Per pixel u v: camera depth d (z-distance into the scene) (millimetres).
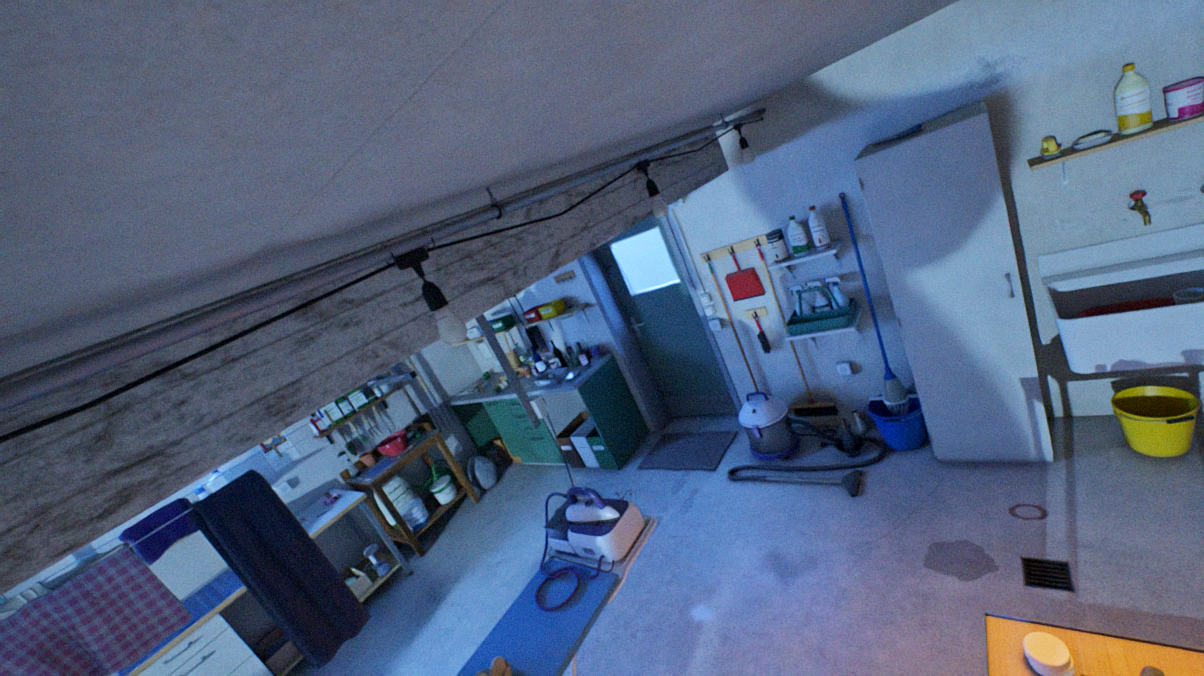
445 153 648
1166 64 1940
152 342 660
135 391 867
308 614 1837
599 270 4206
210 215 466
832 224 2890
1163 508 2054
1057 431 2645
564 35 426
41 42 186
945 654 1904
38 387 577
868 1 1012
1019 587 2012
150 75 233
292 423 1048
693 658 2336
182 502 1876
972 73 2255
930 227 2248
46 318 554
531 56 439
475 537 4207
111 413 840
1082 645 1099
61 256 399
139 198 359
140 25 200
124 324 792
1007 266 2162
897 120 2488
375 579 3975
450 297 1388
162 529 1817
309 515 3929
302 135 381
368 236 1066
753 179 3010
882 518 2611
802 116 2706
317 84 314
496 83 468
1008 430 2486
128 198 351
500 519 4308
